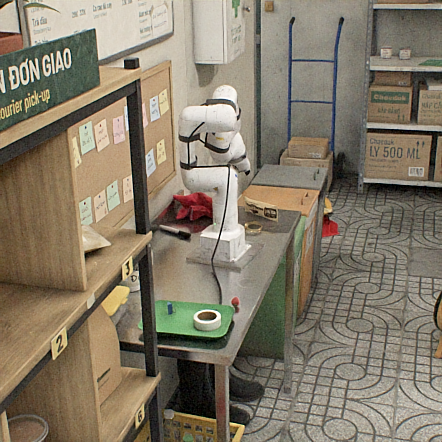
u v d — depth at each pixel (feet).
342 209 15.974
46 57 3.582
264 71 17.914
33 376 3.730
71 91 3.864
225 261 7.406
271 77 17.920
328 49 17.281
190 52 9.083
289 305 9.146
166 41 8.224
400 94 15.919
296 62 17.610
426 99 15.792
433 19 16.382
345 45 17.136
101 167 6.732
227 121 6.948
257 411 9.333
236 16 9.409
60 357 4.555
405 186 17.298
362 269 13.146
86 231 4.911
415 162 16.335
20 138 3.385
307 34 17.288
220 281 7.068
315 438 8.814
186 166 7.193
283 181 11.995
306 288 11.760
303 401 9.510
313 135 18.170
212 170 7.286
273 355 10.428
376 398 9.536
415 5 15.031
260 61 17.857
